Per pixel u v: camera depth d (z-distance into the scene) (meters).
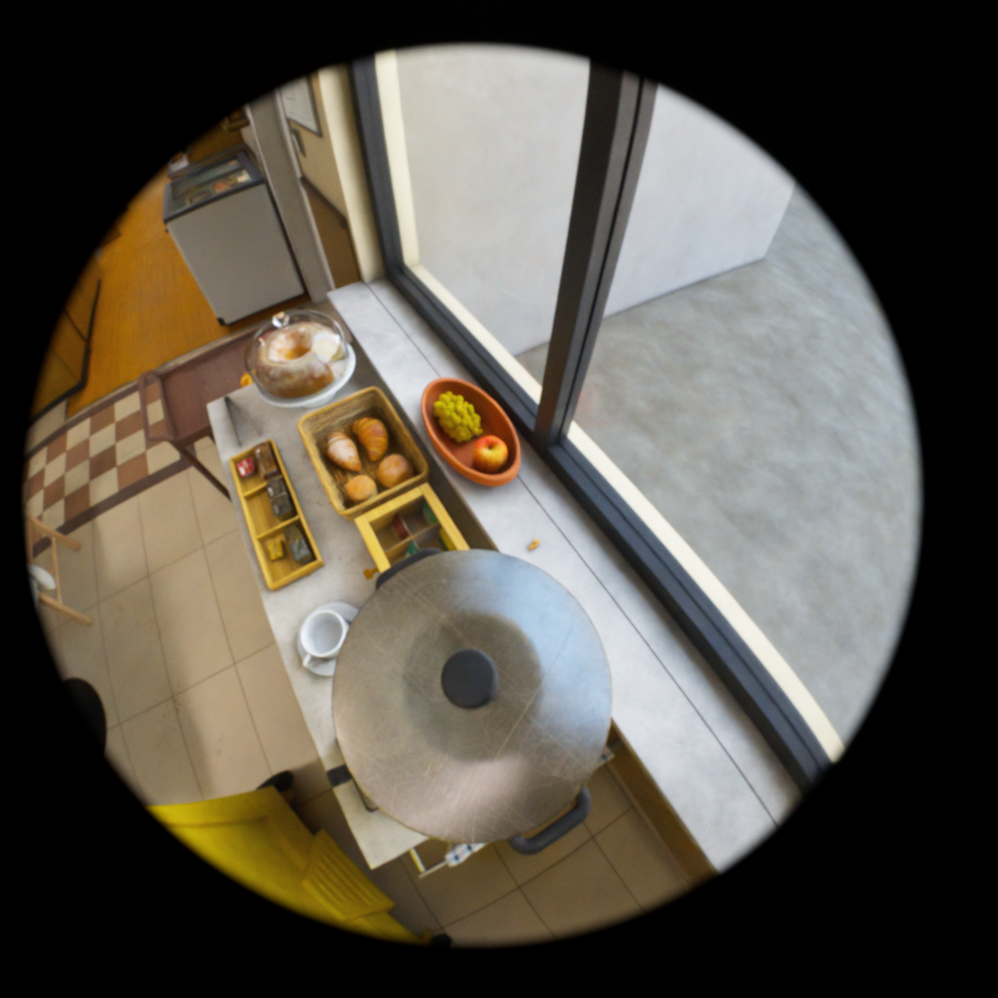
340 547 0.889
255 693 1.492
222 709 1.458
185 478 2.020
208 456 2.089
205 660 1.554
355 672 0.313
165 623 1.630
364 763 0.281
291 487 0.941
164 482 2.011
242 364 1.414
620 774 1.240
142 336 2.693
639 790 1.121
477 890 1.157
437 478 0.975
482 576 0.349
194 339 2.622
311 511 0.937
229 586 1.718
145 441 2.162
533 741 0.280
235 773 1.341
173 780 1.309
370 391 1.023
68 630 1.594
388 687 0.301
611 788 1.310
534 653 0.310
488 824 0.259
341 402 1.001
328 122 0.829
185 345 2.594
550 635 0.320
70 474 2.064
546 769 0.274
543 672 0.303
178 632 1.612
